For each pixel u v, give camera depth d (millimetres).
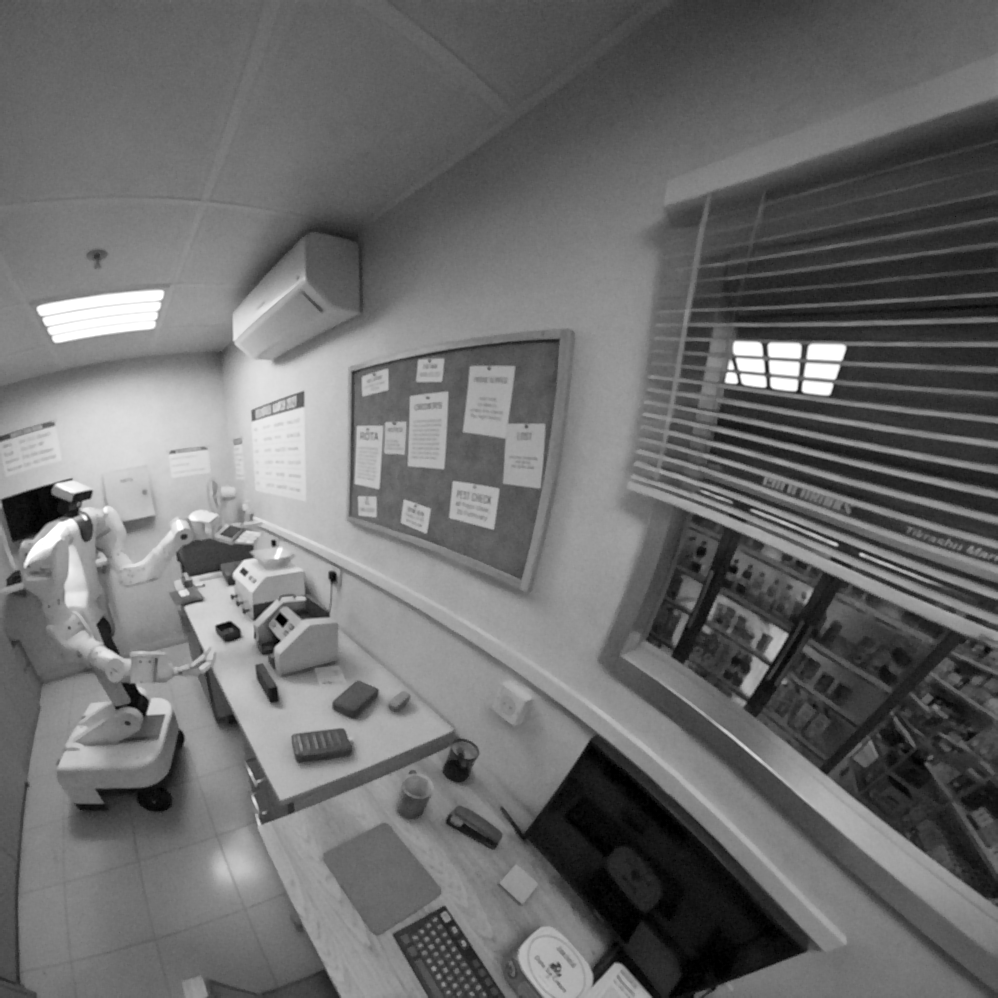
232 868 1513
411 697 1215
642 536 429
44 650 2570
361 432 995
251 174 309
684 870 356
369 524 1141
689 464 284
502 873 733
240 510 2440
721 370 171
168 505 2378
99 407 1735
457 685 1037
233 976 1142
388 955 617
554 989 439
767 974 245
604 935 562
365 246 559
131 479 2084
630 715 553
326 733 1039
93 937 1218
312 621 1264
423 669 1169
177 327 1264
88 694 2565
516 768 892
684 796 442
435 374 649
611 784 488
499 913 658
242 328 1053
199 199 374
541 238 254
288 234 562
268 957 1204
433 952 599
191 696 2503
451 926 634
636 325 243
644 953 417
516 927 626
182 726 2259
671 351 216
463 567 870
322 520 1458
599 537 509
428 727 1096
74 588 1154
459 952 590
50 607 984
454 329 542
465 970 559
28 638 2449
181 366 1773
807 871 217
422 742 1046
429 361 637
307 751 986
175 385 1848
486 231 314
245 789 1865
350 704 1138
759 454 186
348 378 916
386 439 912
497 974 555
